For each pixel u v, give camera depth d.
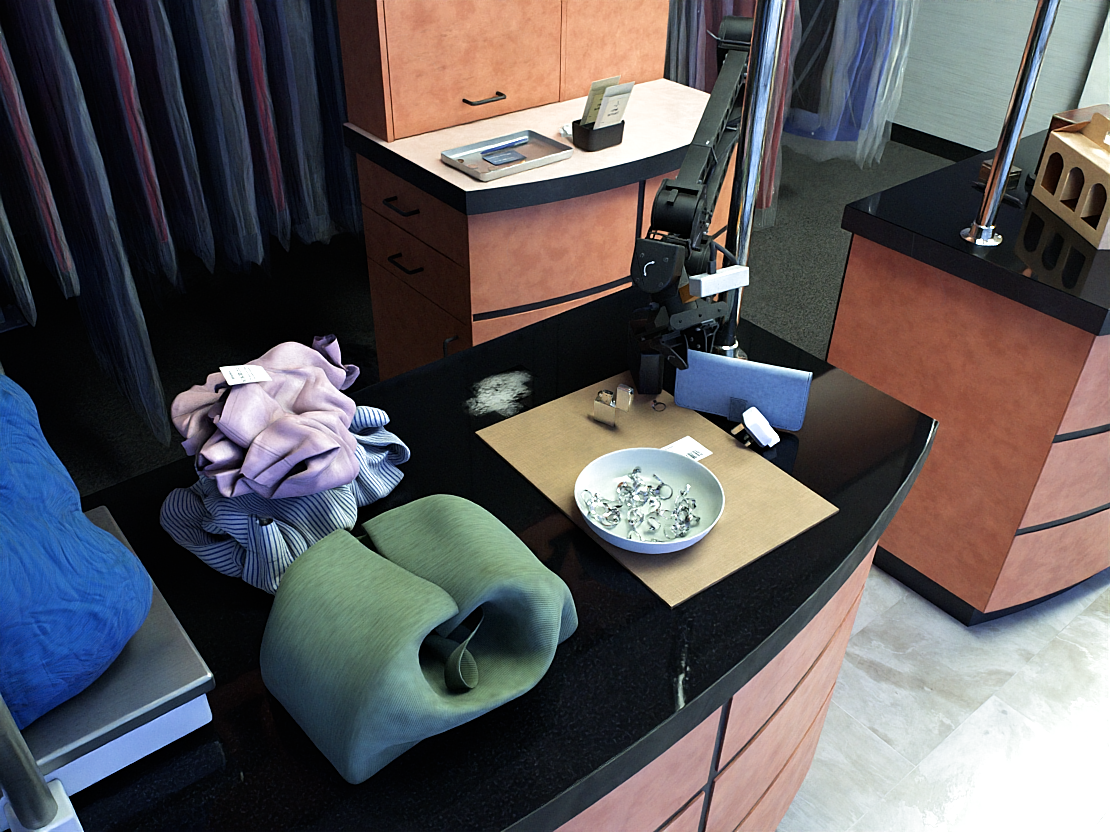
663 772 1.127
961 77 4.687
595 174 2.125
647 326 1.367
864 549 1.242
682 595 1.124
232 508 1.095
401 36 2.130
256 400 1.081
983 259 1.877
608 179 2.153
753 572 1.163
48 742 0.849
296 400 1.155
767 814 1.625
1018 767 1.989
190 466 1.314
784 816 1.894
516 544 1.046
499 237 2.134
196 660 0.929
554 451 1.346
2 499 0.790
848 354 2.257
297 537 1.107
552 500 1.260
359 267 3.807
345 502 1.177
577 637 1.075
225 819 0.888
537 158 2.162
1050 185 2.145
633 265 1.313
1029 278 1.815
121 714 0.876
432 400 1.451
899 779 1.964
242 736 0.962
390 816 0.894
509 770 0.936
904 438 1.389
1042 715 2.097
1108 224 1.890
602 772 0.945
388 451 1.251
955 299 1.979
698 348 1.401
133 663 0.924
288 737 0.962
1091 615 2.341
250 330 3.399
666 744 1.012
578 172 2.104
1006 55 4.475
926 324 2.057
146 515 1.231
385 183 2.322
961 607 2.299
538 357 1.555
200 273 3.750
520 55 2.356
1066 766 1.991
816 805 1.915
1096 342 1.782
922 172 4.743
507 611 1.011
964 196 2.135
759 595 1.132
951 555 2.229
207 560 1.139
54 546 0.814
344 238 4.023
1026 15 4.336
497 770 0.936
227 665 1.035
